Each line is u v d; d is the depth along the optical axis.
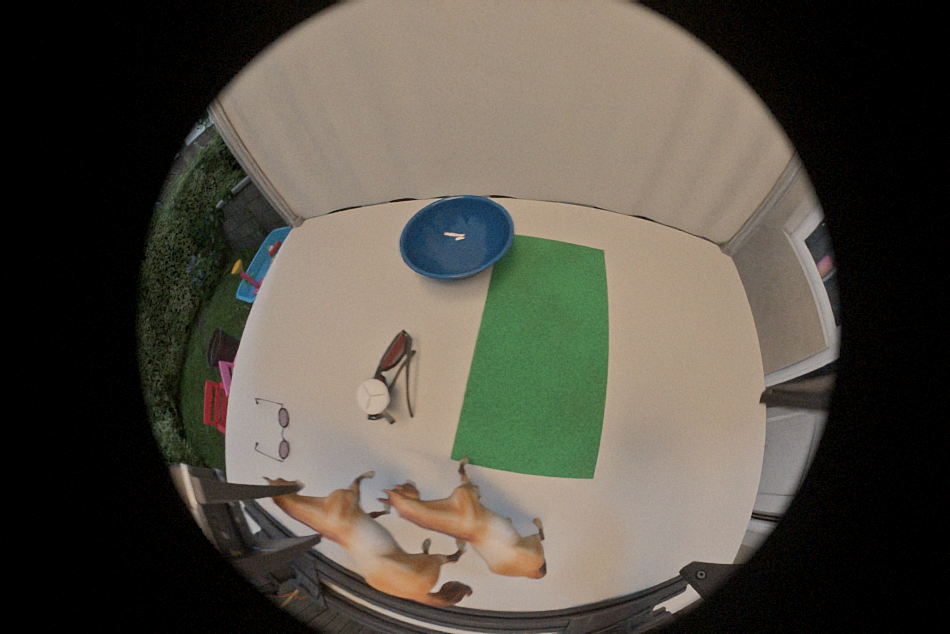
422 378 0.330
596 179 0.388
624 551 0.187
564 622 0.106
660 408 0.282
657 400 0.287
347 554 0.199
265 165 0.309
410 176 0.432
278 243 1.198
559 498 0.247
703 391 0.278
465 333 0.354
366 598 0.131
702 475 0.215
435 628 0.123
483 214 0.396
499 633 0.104
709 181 0.268
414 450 0.287
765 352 0.458
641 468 0.248
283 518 0.210
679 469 0.233
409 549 0.217
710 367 0.293
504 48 0.164
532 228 0.433
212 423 0.628
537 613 0.140
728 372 0.281
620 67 0.147
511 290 0.375
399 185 0.467
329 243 0.471
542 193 0.450
